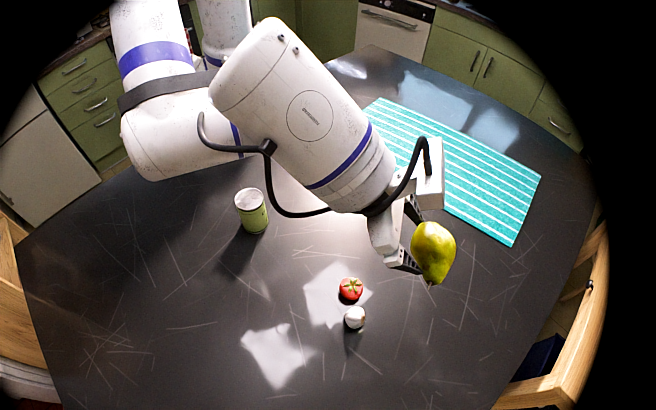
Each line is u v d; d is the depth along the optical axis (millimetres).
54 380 618
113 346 657
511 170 867
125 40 289
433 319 649
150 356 642
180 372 622
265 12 1993
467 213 788
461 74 1615
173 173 361
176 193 892
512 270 696
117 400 595
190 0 1549
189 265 758
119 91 1696
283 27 209
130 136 310
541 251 718
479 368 587
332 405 574
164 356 641
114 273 759
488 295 668
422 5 1465
